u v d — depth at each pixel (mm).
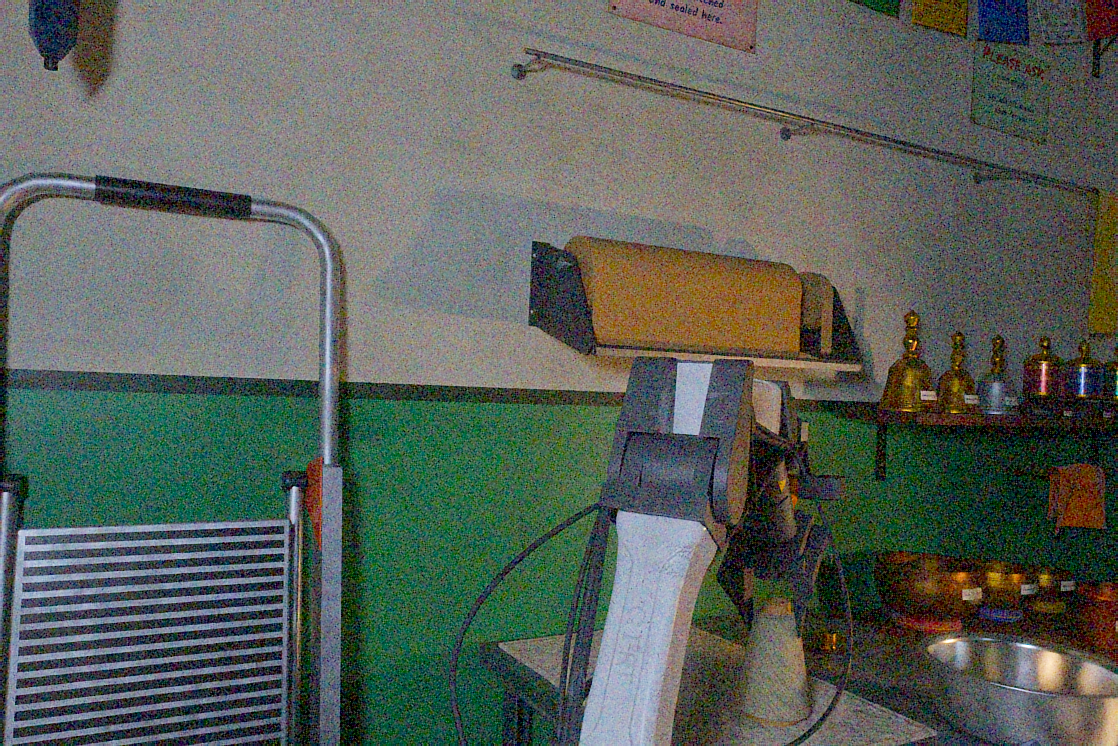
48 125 918
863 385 1503
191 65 984
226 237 1005
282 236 1035
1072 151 1781
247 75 1013
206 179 993
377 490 1095
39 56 914
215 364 1001
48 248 920
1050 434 1760
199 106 989
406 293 1109
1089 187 1704
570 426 1226
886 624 1420
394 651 1108
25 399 912
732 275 1190
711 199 1340
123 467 957
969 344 1636
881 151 1516
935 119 1581
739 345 1195
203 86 990
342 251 1069
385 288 1096
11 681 821
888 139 1433
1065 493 1668
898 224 1539
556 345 1214
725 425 604
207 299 996
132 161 957
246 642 921
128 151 955
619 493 598
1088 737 859
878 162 1512
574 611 569
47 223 919
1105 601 1334
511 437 1183
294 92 1039
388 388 1099
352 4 1070
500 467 1176
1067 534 1793
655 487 608
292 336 1042
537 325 1189
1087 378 1626
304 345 1049
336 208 1065
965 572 1343
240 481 1016
